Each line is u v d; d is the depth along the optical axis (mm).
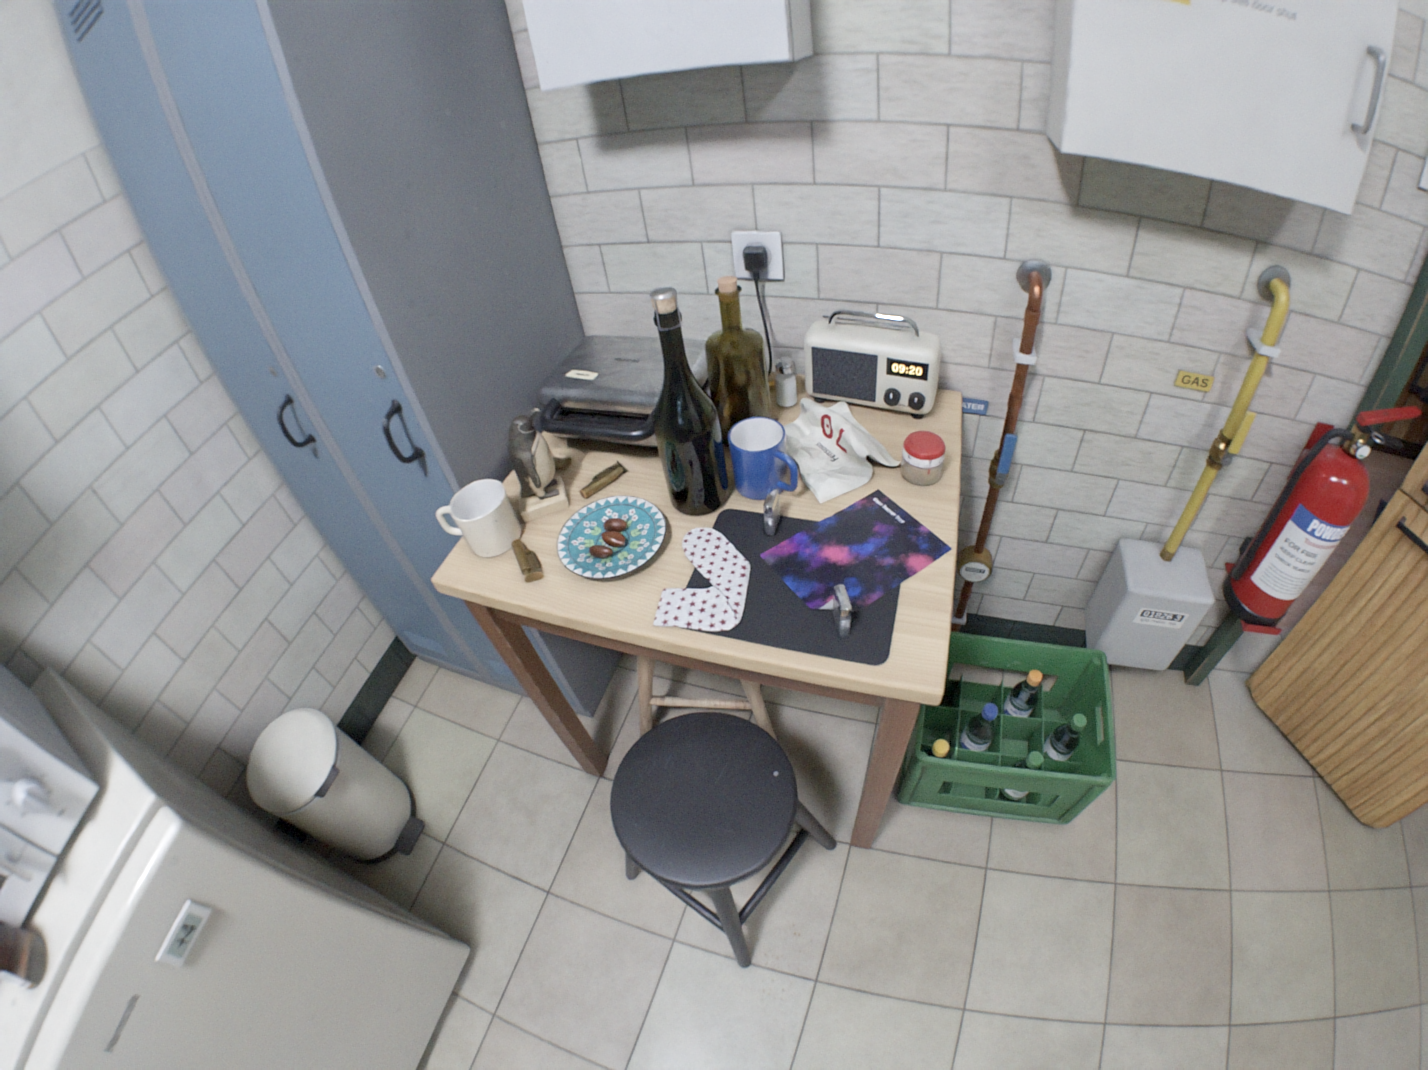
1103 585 1168
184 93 513
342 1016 681
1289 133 459
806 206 887
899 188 820
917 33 653
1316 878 860
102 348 722
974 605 1401
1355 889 803
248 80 489
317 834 1059
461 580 830
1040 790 1032
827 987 971
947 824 1177
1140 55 484
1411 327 572
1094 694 1127
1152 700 1285
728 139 845
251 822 906
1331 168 457
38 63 446
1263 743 1127
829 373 968
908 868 1123
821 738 1370
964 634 1216
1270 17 383
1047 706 1310
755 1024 933
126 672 819
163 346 840
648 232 1001
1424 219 489
